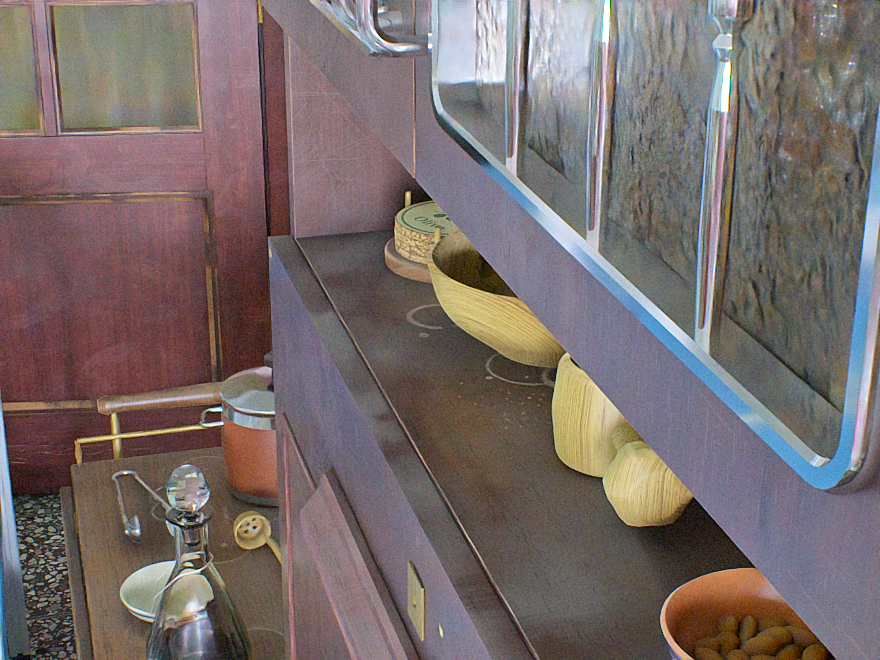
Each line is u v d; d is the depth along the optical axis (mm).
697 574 800
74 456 3346
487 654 743
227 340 3277
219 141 3109
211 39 3029
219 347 3276
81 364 3277
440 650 836
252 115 3095
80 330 3248
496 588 789
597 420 877
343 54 929
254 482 1945
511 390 1004
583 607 772
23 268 3183
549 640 745
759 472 441
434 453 923
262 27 3080
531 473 900
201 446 3367
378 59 842
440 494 883
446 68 709
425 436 943
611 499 820
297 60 1217
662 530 841
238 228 3183
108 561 1841
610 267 521
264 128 3159
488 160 639
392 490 913
